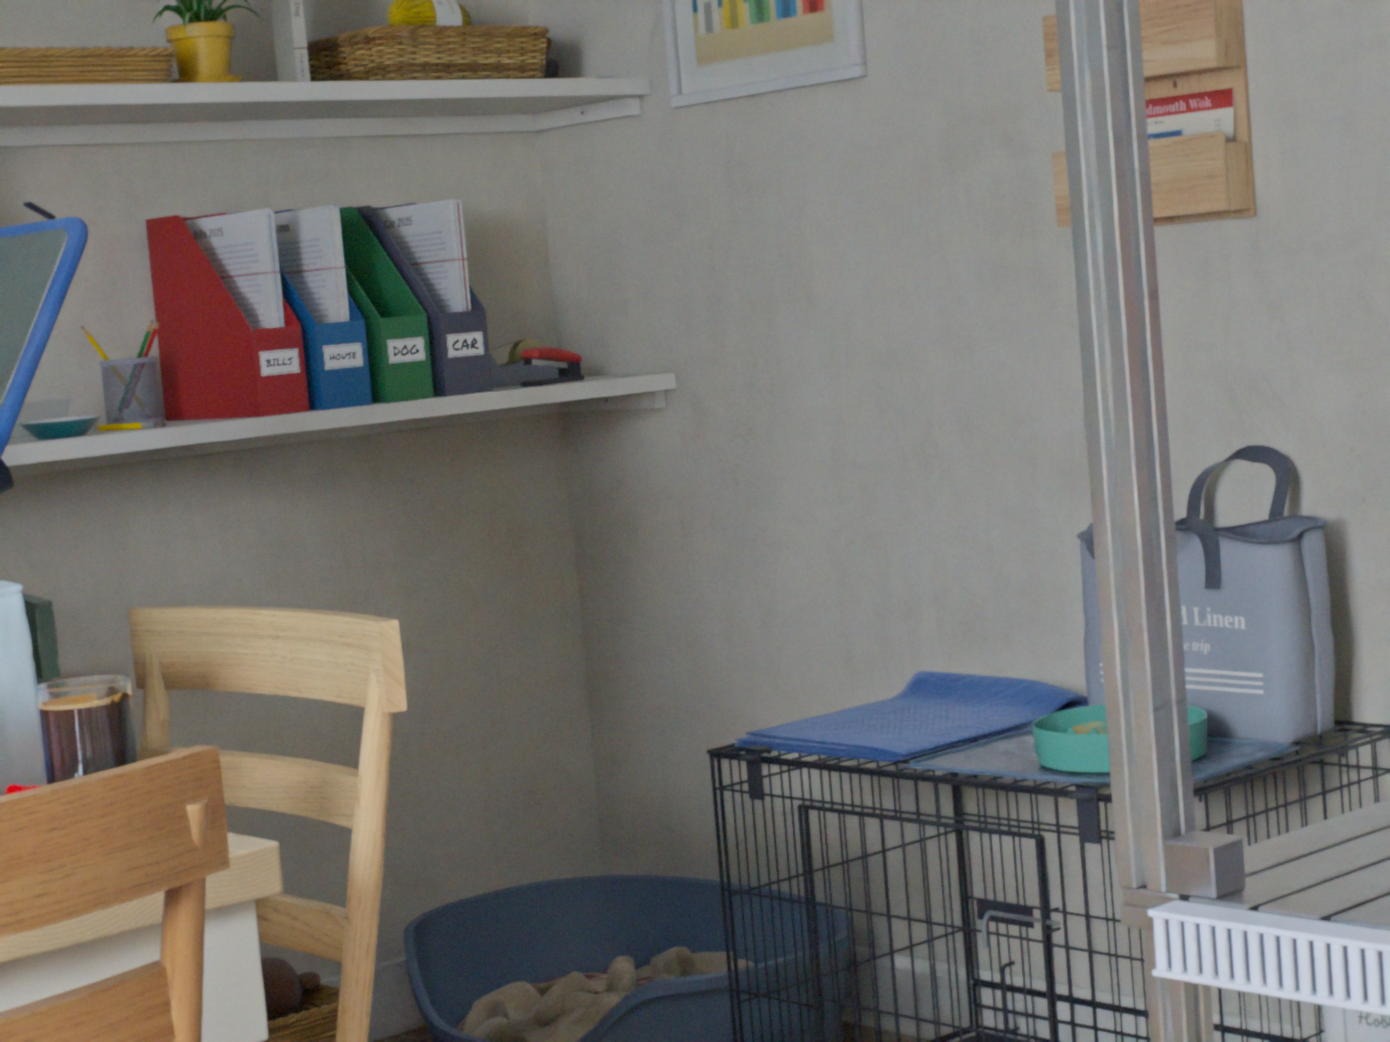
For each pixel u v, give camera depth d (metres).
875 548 3.955
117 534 3.921
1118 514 1.772
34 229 2.420
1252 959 1.685
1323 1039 3.432
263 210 3.808
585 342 4.409
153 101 3.617
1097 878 3.704
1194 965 1.720
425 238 4.071
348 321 3.855
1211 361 3.450
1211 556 3.241
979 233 3.726
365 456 4.212
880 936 4.047
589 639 4.496
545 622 4.455
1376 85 3.216
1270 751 3.159
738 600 4.199
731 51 4.052
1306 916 1.686
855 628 4.008
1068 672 3.699
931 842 3.940
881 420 3.914
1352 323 3.282
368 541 4.217
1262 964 1.683
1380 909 1.681
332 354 3.837
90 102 3.554
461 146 4.332
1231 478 3.449
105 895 1.615
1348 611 3.337
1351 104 3.246
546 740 4.458
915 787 3.248
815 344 4.000
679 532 4.287
